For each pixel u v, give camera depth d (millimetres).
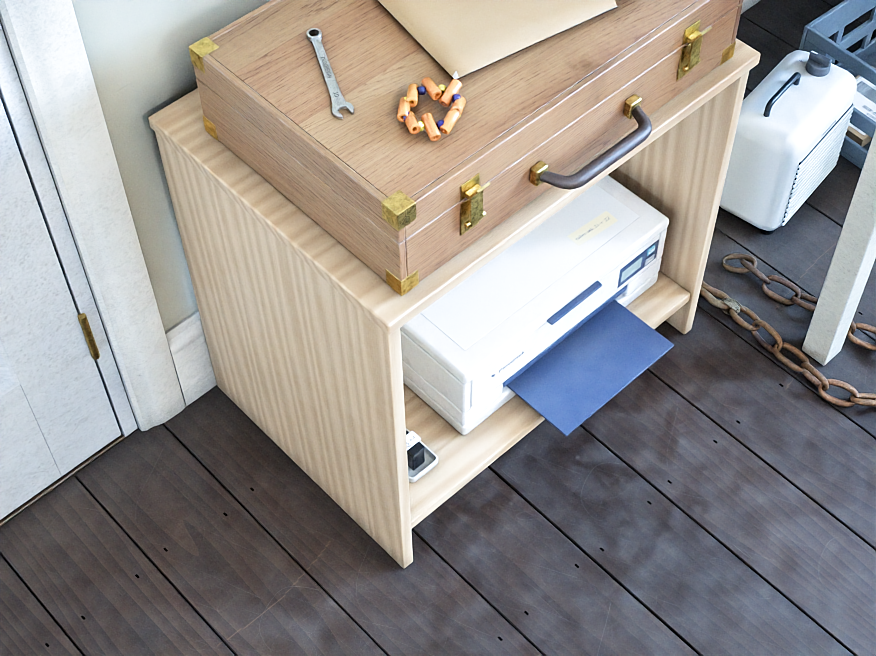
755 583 1834
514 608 1817
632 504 1911
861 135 2299
